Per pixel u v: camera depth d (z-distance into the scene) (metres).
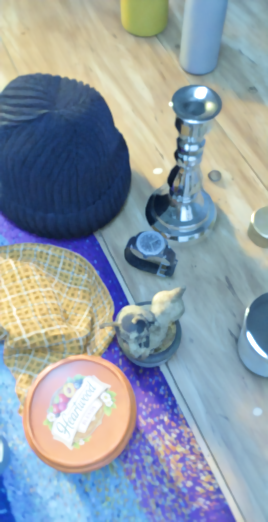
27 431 0.464
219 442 0.569
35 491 0.543
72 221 0.636
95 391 0.484
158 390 0.595
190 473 0.552
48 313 0.583
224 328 0.635
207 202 0.687
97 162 0.591
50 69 0.857
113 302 0.648
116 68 0.860
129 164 0.693
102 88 0.837
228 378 0.604
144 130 0.793
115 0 0.947
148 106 0.818
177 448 0.564
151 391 0.594
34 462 0.556
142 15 0.858
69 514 0.532
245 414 0.584
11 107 0.580
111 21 0.918
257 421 0.580
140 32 0.888
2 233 0.698
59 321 0.582
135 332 0.468
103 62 0.866
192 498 0.541
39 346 0.562
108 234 0.700
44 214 0.627
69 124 0.563
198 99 0.526
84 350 0.589
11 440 0.567
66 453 0.457
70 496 0.541
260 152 0.773
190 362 0.613
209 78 0.850
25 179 0.589
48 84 0.593
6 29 0.904
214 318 0.641
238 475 0.553
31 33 0.900
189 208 0.662
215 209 0.700
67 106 0.573
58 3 0.940
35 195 0.609
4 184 0.632
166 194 0.675
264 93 0.834
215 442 0.569
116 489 0.544
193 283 0.665
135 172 0.753
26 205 0.637
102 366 0.496
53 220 0.629
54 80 0.602
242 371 0.608
